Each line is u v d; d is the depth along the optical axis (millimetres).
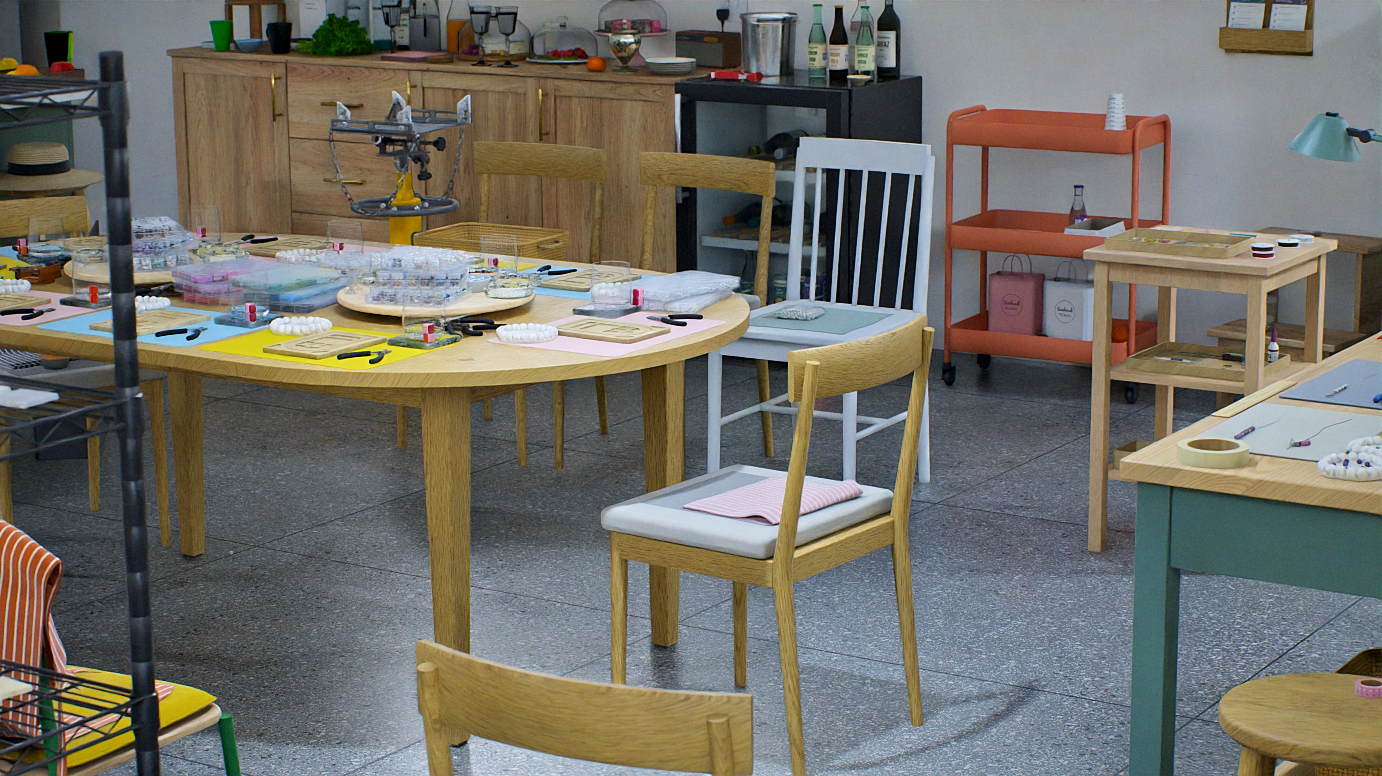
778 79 8579
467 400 5044
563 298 5585
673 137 8697
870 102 8400
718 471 5371
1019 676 5554
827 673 5584
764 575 4913
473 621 5954
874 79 8560
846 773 5011
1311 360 6476
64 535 6672
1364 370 4766
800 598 6107
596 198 7561
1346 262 8033
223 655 5727
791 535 4870
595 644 5786
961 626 5892
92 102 10685
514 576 6296
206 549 6540
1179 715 5308
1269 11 8008
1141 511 4180
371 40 9870
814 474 7221
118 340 2841
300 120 9528
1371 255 7763
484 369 4897
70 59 8421
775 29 8638
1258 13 8010
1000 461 7346
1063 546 6512
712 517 5029
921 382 5103
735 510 5054
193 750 5154
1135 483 7101
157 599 6132
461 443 5044
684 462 7072
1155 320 8401
